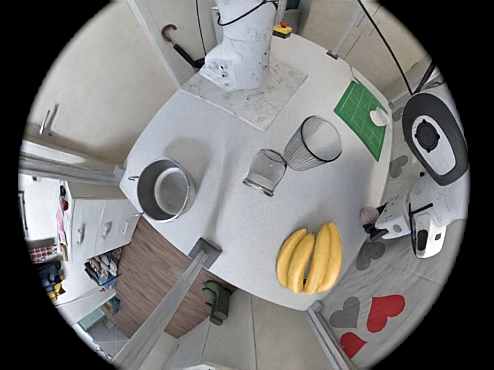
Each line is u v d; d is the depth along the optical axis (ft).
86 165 1.541
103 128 1.750
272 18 0.362
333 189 0.932
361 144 0.972
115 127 2.072
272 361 0.563
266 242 0.898
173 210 0.910
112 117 1.835
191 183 0.814
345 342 0.264
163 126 0.985
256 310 1.803
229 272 0.875
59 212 0.843
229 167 0.948
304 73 1.009
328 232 0.698
